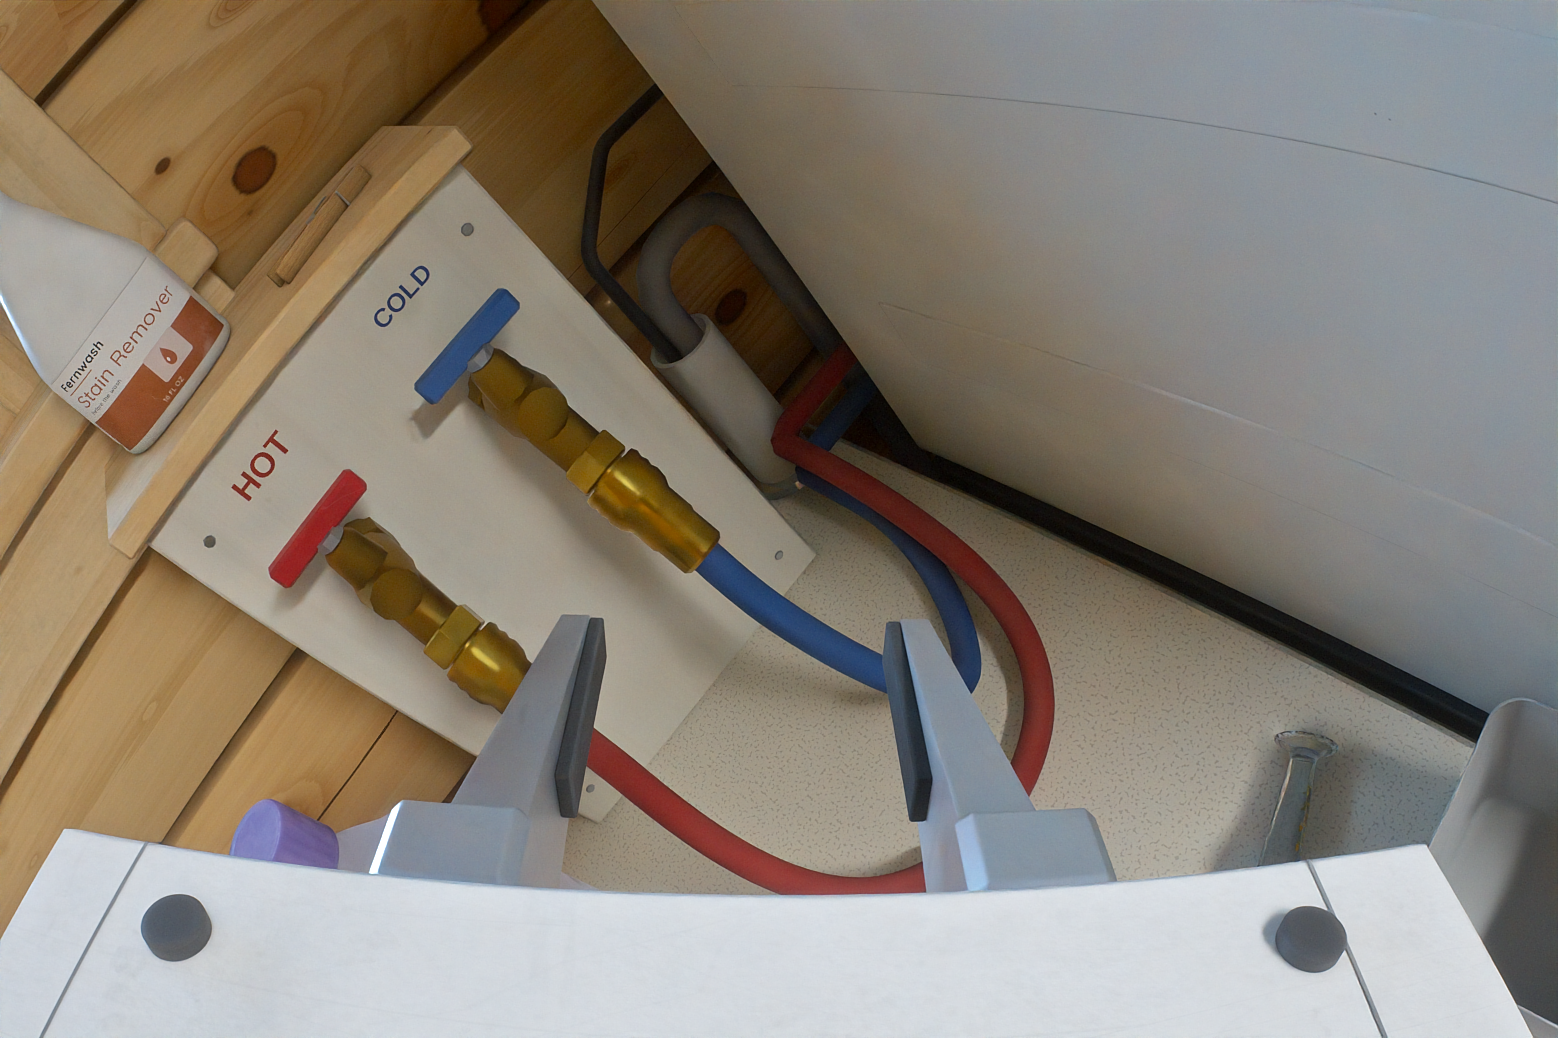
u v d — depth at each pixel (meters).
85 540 0.471
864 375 0.712
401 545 0.496
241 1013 0.059
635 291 0.683
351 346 0.443
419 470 0.488
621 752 0.466
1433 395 0.279
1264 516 0.432
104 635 0.517
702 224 0.623
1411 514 0.338
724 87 0.443
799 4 0.344
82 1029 0.055
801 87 0.400
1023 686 0.536
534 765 0.104
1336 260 0.267
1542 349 0.224
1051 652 0.555
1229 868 0.435
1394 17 0.180
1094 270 0.372
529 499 0.534
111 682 0.526
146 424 0.407
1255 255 0.295
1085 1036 0.062
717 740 0.643
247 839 0.403
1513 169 0.187
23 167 0.380
